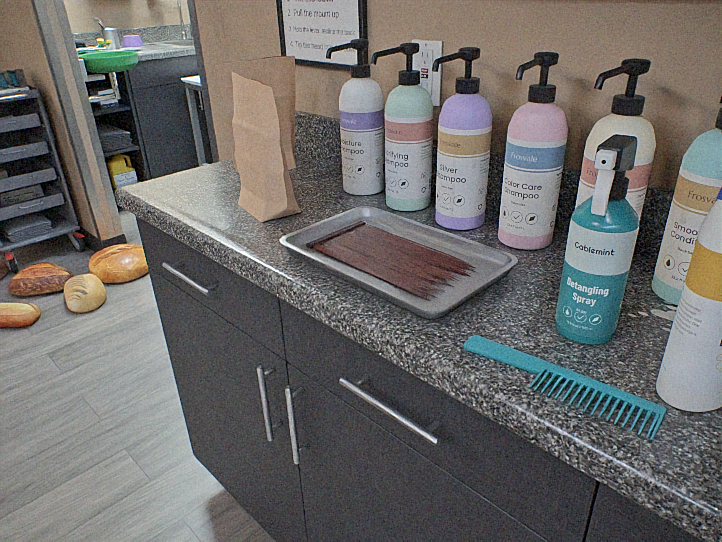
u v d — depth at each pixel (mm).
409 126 925
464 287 747
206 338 1159
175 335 1293
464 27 932
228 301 1014
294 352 901
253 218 994
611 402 547
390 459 806
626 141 538
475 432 649
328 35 1158
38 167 2966
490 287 753
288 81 1197
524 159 786
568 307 625
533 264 808
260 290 909
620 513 538
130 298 2531
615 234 563
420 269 785
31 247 3058
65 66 2492
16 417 1853
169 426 1795
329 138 1247
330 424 900
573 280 608
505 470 635
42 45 2451
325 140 1259
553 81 855
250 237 921
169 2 3843
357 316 698
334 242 875
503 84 918
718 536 437
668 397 536
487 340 635
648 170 704
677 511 456
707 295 475
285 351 927
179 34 3941
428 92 936
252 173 973
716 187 617
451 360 611
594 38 790
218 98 1564
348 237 887
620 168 527
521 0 846
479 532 713
